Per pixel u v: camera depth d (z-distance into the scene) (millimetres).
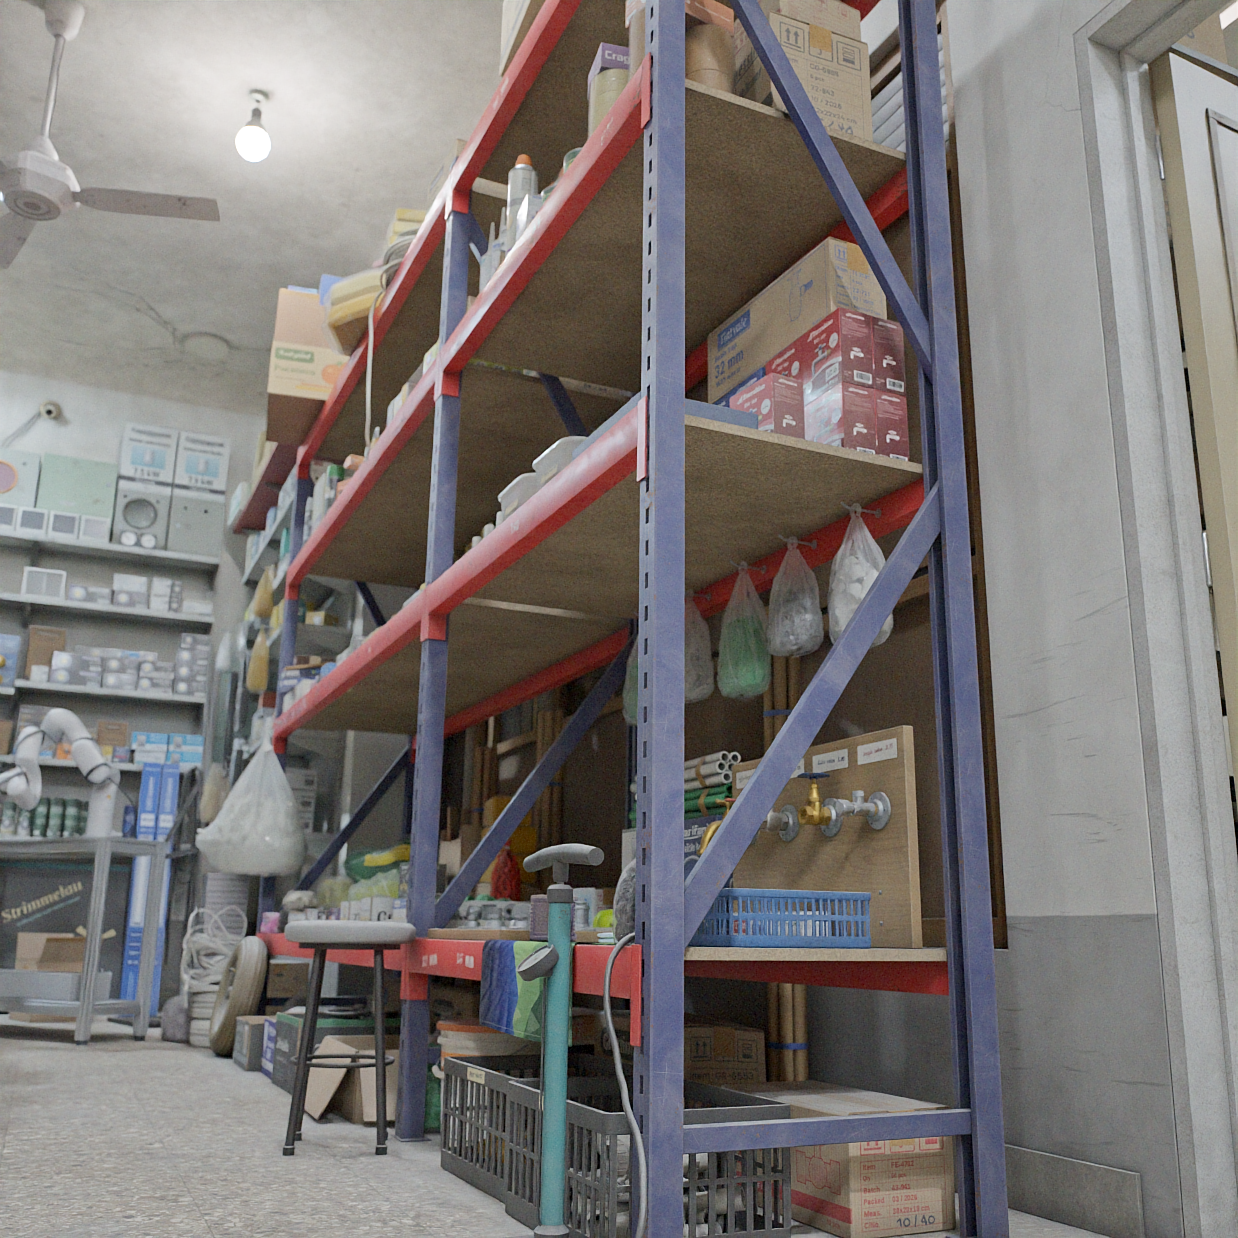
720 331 2581
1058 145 2228
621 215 2456
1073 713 2033
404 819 4967
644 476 1836
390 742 5144
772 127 2179
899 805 2004
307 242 5685
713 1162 1690
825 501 2250
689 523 2382
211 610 7013
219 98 4698
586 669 3459
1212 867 1842
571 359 3077
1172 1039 1778
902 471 2100
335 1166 2294
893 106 2826
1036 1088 2006
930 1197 1856
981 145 2434
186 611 6693
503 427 3497
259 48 4426
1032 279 2251
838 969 2174
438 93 4657
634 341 2978
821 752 2229
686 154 2259
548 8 2580
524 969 1681
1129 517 1973
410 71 4538
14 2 4209
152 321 6445
